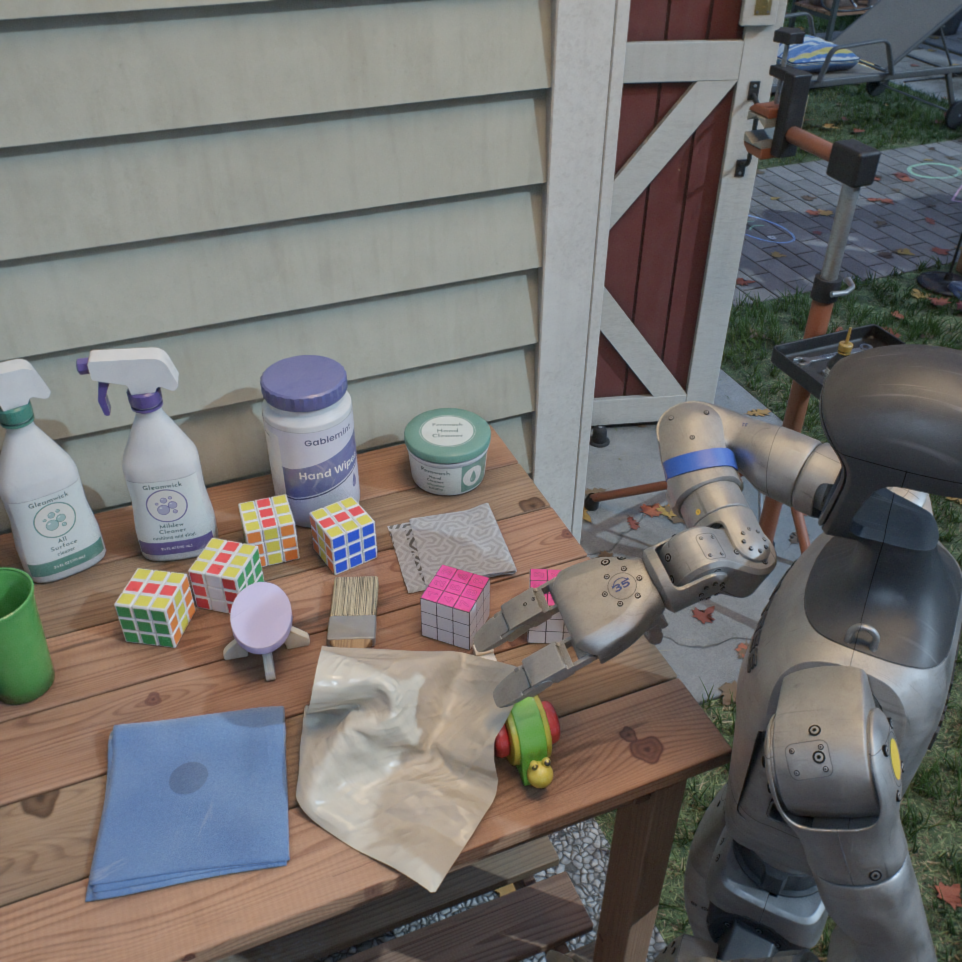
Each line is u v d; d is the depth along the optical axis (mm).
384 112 1077
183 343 1138
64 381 1105
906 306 3553
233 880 811
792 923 889
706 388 2831
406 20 1027
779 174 4656
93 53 930
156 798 867
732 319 3410
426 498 1229
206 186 1040
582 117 1157
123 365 986
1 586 942
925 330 3340
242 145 1035
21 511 1033
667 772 901
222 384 1181
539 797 878
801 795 626
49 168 974
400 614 1063
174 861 815
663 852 1045
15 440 1002
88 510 1089
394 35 1030
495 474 1271
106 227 1021
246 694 971
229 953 842
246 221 1074
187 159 1020
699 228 2538
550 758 912
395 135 1094
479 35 1064
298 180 1075
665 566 827
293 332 1185
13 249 996
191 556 1129
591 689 980
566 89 1128
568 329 1332
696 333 2715
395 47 1036
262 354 1183
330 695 860
